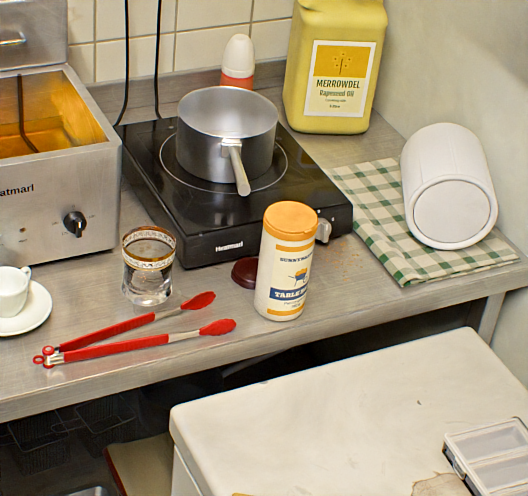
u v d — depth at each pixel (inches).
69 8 72.10
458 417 58.81
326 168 73.88
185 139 66.18
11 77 64.34
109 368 56.53
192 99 68.75
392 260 65.29
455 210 65.20
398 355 62.35
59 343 57.67
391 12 76.93
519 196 67.96
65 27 64.47
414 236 68.12
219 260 63.77
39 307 59.01
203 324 59.97
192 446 55.61
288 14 80.21
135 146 69.14
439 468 55.75
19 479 84.50
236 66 75.35
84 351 56.18
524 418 59.23
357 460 55.66
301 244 57.46
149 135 70.35
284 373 96.78
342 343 94.45
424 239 66.37
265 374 96.45
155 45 76.77
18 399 54.60
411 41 75.38
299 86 74.61
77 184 59.62
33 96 65.78
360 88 74.84
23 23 63.10
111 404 91.78
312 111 75.63
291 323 60.73
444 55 72.18
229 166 65.89
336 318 61.88
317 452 55.83
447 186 64.25
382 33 72.65
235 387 94.79
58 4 63.35
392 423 57.99
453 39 70.92
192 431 56.21
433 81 73.94
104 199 61.08
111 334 57.96
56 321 59.03
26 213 59.29
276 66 81.16
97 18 73.46
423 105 75.63
